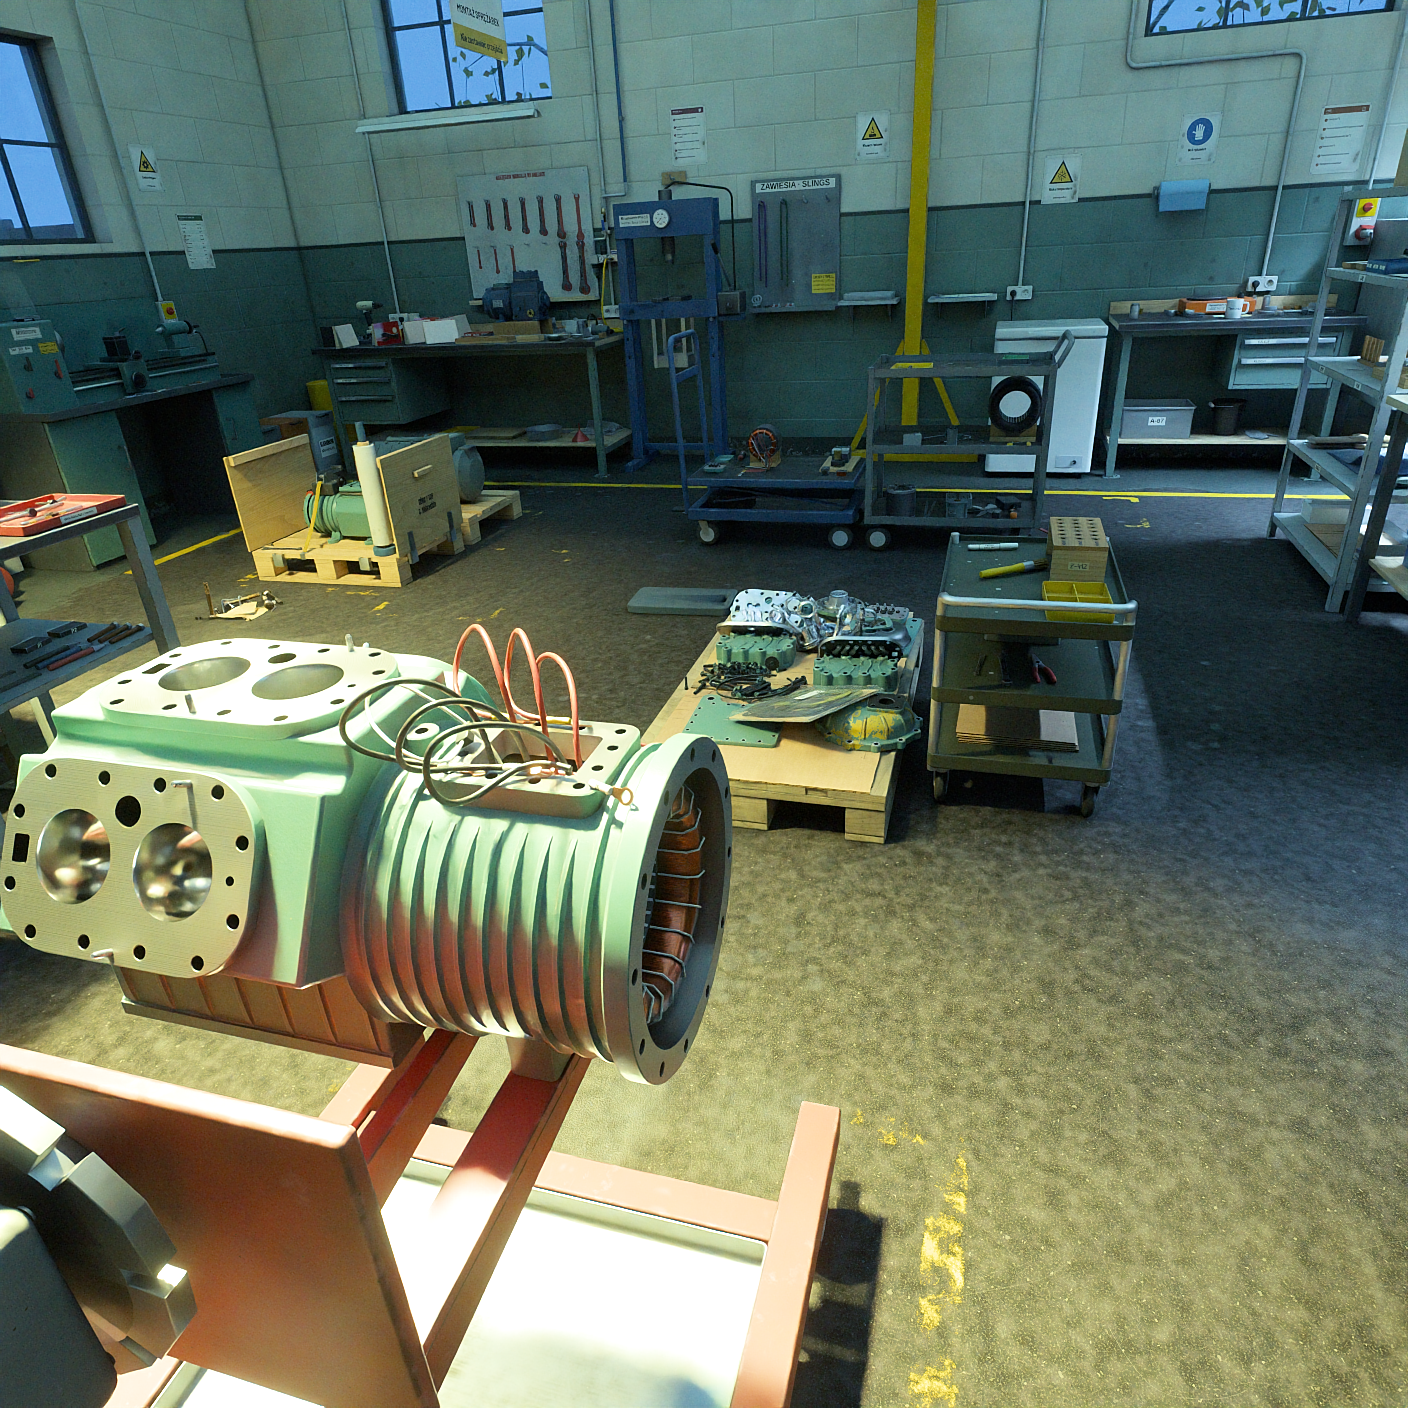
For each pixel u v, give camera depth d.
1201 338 5.633
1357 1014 1.794
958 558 2.704
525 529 5.223
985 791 2.567
